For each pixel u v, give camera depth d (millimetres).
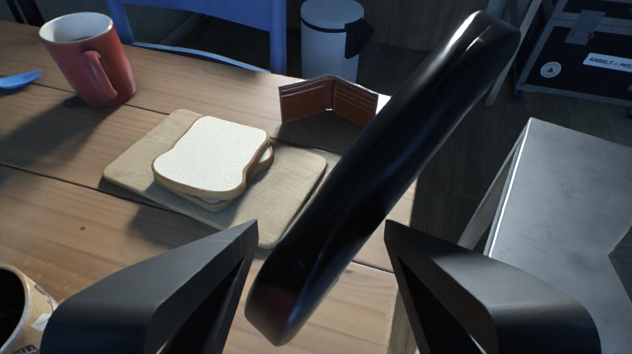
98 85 442
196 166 386
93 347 67
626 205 505
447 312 111
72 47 427
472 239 862
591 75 1544
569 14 1406
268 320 132
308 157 432
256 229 142
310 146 457
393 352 1001
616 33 1408
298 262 118
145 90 527
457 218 1305
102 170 422
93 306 71
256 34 2178
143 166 417
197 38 2130
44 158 433
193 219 379
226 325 113
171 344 103
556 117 1700
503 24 142
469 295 77
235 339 301
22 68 557
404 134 115
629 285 417
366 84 1854
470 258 97
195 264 93
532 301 73
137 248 355
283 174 413
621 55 1459
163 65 572
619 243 453
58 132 464
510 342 67
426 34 1635
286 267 120
